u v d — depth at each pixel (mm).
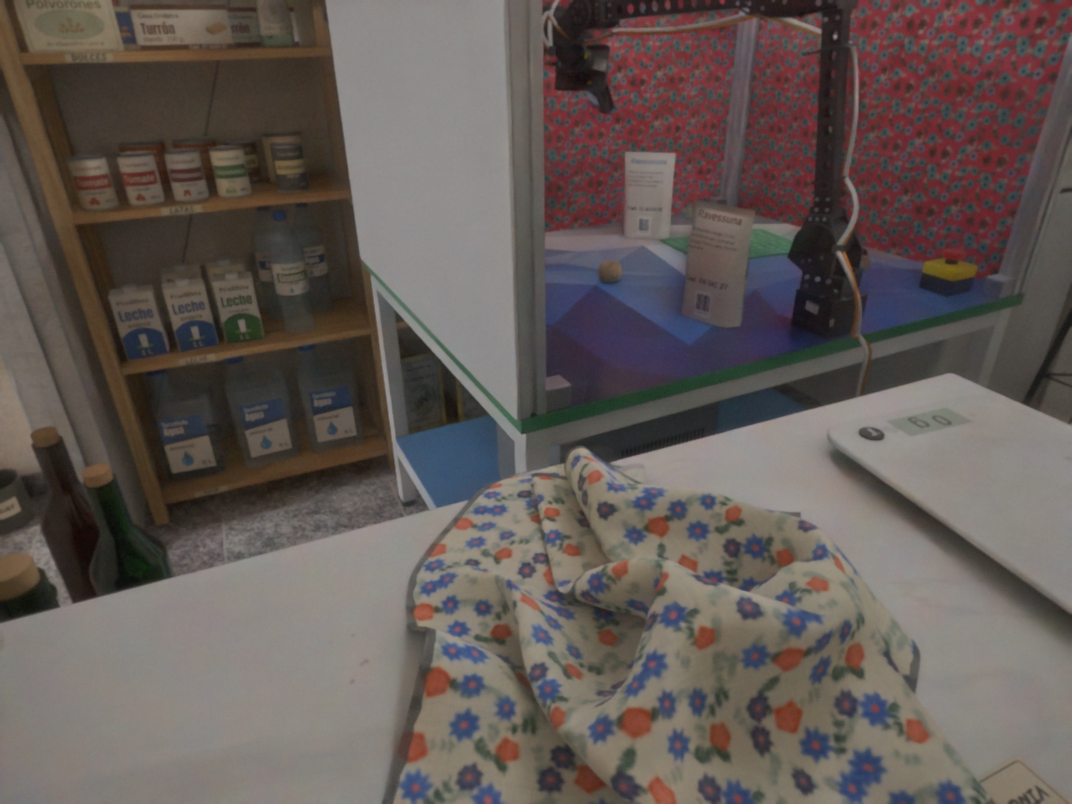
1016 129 1341
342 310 2048
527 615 347
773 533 379
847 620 310
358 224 1611
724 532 398
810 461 517
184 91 1784
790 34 1765
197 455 1933
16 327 1497
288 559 428
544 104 1717
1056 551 398
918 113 1509
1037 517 426
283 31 1602
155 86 1755
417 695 315
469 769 299
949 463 480
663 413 1094
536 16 748
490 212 882
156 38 1508
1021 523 421
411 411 2139
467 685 317
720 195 2069
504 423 1056
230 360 1908
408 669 352
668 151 1930
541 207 843
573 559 409
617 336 1222
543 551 422
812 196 1814
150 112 1774
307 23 1830
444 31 888
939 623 375
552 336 1225
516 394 941
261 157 1919
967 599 390
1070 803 287
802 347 1169
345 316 2004
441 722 311
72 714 332
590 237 1811
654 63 1802
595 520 410
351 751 313
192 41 1535
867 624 321
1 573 501
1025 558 393
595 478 422
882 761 291
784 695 302
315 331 1905
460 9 829
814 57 1716
